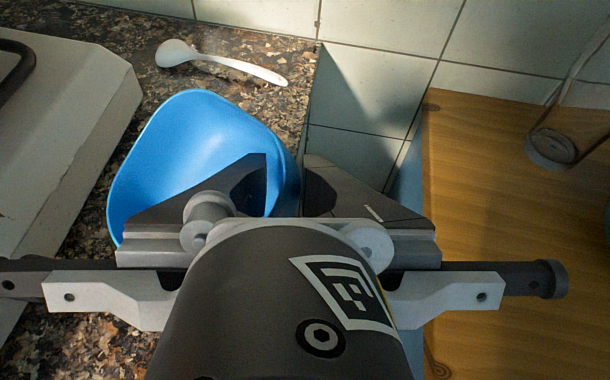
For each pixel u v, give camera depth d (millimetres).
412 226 129
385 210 140
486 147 446
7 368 258
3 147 270
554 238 387
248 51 447
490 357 320
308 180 180
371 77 501
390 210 140
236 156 239
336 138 611
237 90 412
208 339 63
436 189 409
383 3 417
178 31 458
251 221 104
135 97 365
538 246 380
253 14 452
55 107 295
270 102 405
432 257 120
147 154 227
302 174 190
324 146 632
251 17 456
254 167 177
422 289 111
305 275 76
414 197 512
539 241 383
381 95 524
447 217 391
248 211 176
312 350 58
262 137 221
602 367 323
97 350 267
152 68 421
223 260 85
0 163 263
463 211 396
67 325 274
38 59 320
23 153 271
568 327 339
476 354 321
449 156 435
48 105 294
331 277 78
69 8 467
